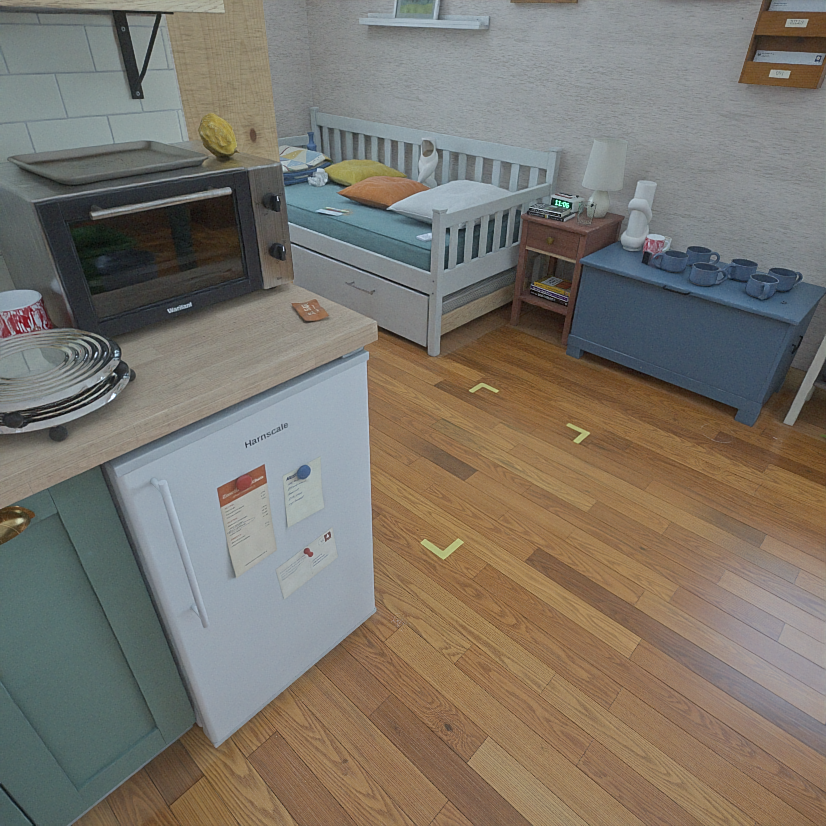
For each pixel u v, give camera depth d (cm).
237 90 142.0
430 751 130.6
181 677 118.5
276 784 124.2
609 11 255.2
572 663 149.5
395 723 135.6
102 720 104.5
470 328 311.2
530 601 165.2
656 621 160.7
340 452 116.9
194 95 135.0
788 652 153.8
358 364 110.1
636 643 154.8
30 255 92.8
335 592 137.1
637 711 139.5
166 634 110.1
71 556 86.5
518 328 312.7
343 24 358.3
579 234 266.3
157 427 83.1
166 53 119.0
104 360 81.7
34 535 80.9
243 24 136.8
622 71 261.5
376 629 156.3
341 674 145.3
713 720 138.2
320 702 139.3
